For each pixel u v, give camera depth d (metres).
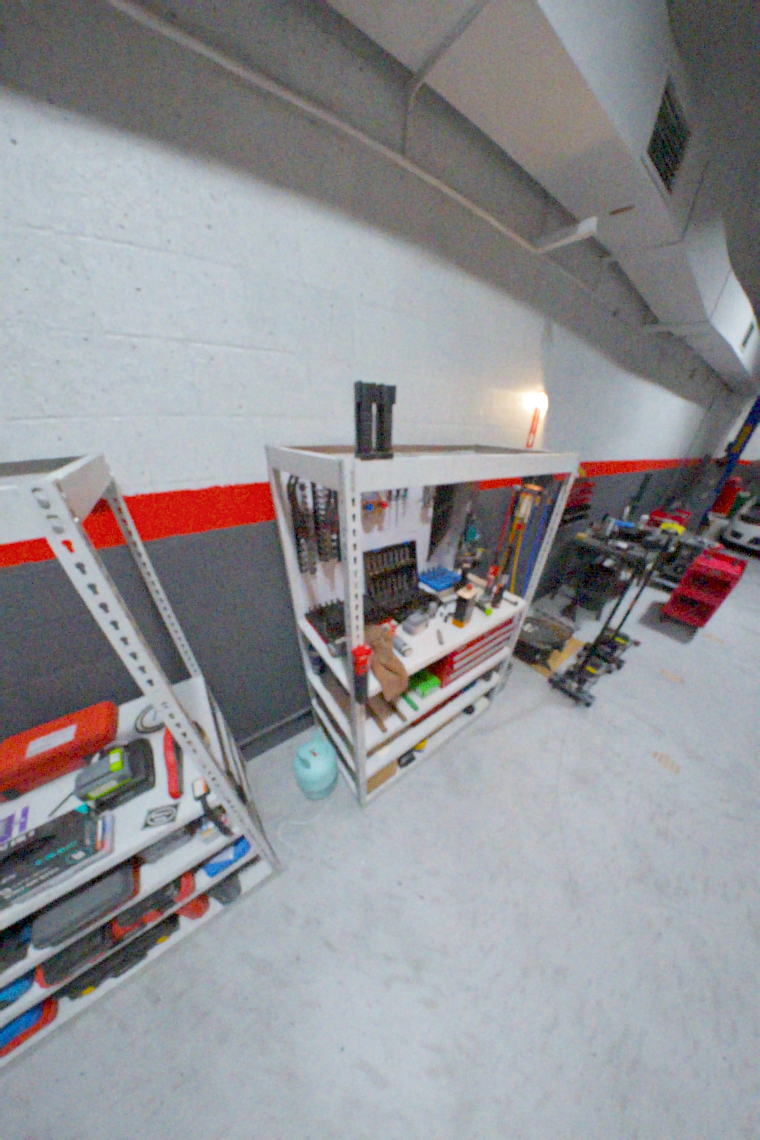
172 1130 0.776
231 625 1.324
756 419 5.667
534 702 2.292
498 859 1.432
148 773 0.849
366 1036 0.964
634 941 1.175
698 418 4.550
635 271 1.682
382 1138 0.791
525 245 1.272
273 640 1.507
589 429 2.483
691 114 0.997
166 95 0.557
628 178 1.040
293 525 1.208
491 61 0.690
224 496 1.065
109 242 0.629
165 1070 0.870
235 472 1.050
